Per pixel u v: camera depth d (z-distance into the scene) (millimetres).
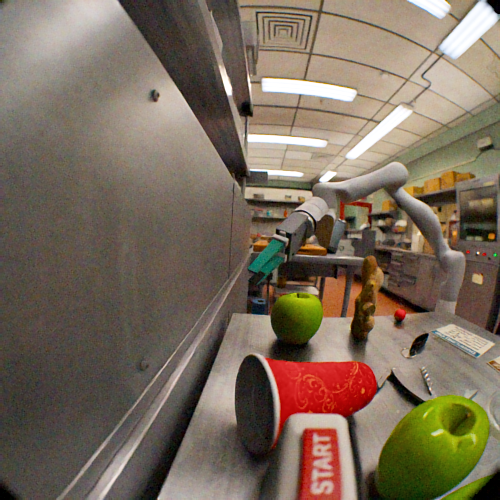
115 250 90
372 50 1242
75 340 60
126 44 62
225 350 269
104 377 74
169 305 157
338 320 377
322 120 3011
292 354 262
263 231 5201
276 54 1657
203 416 146
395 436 63
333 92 2106
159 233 136
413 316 358
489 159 1268
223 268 390
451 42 534
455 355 178
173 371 156
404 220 3677
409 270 2626
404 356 216
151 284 128
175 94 129
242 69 755
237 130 606
